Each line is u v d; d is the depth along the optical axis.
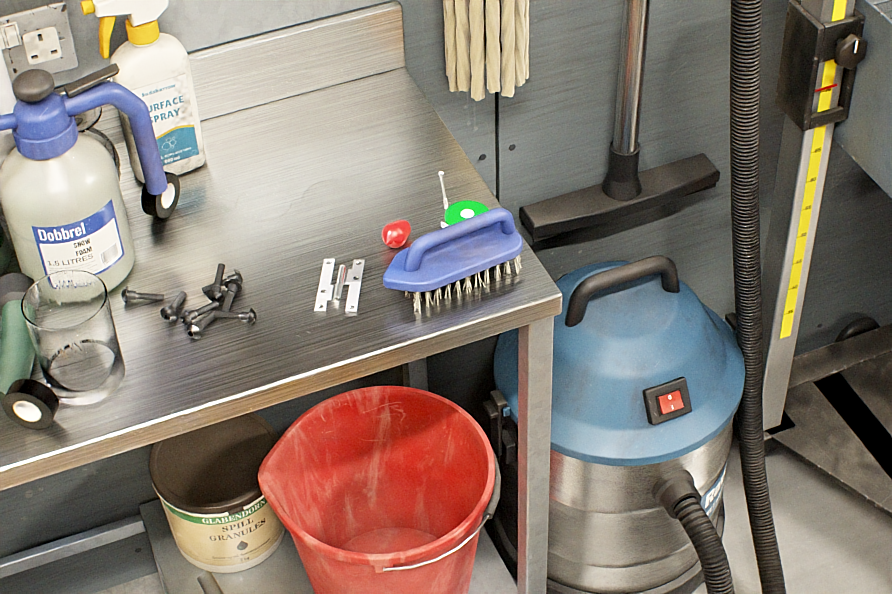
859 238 2.480
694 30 2.036
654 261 1.934
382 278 1.585
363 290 1.573
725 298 2.441
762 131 2.219
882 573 2.282
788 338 2.244
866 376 2.461
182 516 2.016
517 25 1.793
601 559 2.088
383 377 2.242
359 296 1.566
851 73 1.908
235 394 1.471
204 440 2.070
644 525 2.037
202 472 2.028
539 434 1.717
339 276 1.578
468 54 1.810
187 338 1.529
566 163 2.104
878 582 2.270
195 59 1.738
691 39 2.045
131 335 1.535
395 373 2.247
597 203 2.111
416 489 2.094
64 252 1.517
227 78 1.772
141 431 1.448
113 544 2.247
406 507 2.120
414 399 1.997
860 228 2.464
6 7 1.589
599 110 2.063
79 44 1.679
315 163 1.731
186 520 2.019
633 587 2.135
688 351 1.932
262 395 1.482
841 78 1.923
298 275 1.593
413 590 1.878
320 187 1.699
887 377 2.458
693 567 2.172
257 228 1.650
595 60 2.002
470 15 1.762
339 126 1.780
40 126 1.450
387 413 2.019
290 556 2.118
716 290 2.419
